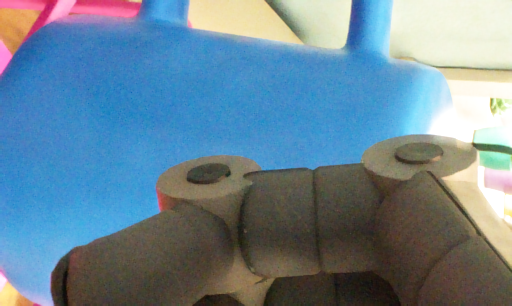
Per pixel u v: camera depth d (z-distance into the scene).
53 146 0.200
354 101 0.188
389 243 0.100
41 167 0.201
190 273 0.102
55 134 0.201
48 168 0.200
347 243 0.108
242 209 0.109
